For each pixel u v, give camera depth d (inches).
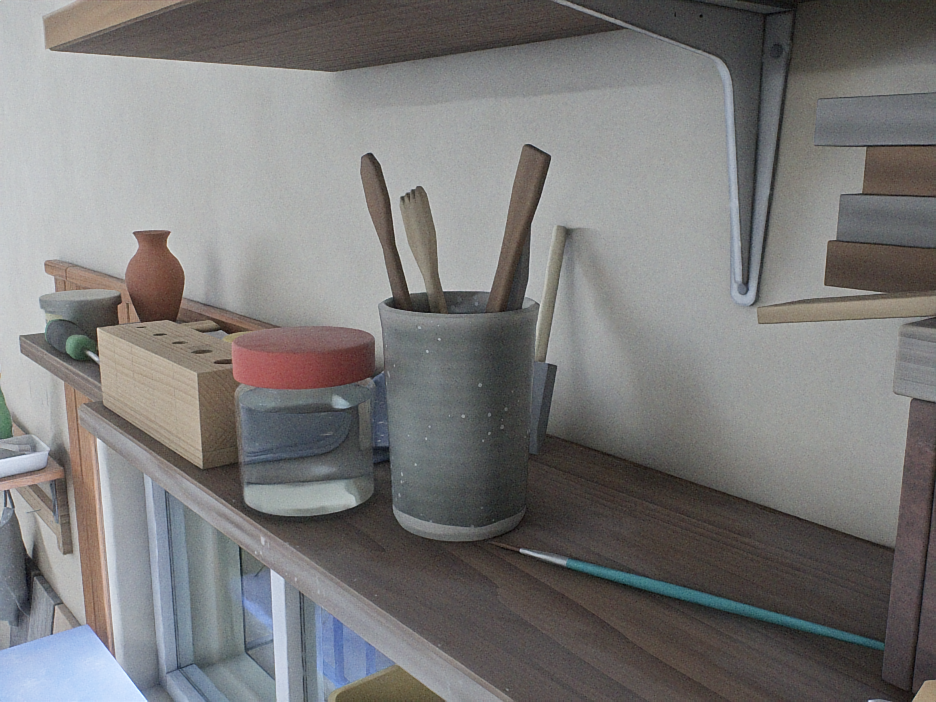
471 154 28.40
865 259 16.22
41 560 85.57
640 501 21.36
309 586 18.07
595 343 25.23
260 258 40.99
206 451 23.43
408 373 18.45
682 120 21.99
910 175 15.41
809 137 19.46
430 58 29.41
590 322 25.28
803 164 19.65
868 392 19.15
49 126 64.94
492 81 27.20
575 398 26.13
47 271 66.23
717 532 19.58
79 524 70.77
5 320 84.59
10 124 73.72
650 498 21.56
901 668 13.66
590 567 17.41
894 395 18.72
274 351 19.32
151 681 71.37
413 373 18.37
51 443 76.57
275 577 51.72
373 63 30.91
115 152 54.55
